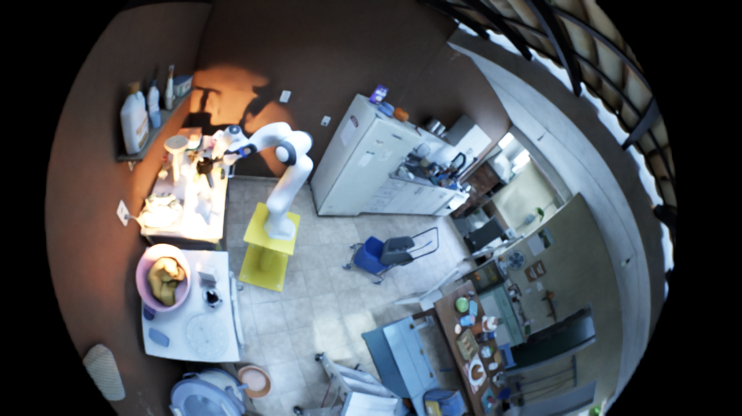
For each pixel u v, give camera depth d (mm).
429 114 2337
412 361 1387
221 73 1079
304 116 1849
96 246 178
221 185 1078
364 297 2117
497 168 3674
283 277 1783
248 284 1558
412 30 1269
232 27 770
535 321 1966
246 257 1689
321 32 1132
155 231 652
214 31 710
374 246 2301
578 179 1357
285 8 823
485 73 1760
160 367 374
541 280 2049
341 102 1853
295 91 1567
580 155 952
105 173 234
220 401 408
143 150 418
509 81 1343
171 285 591
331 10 963
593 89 315
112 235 304
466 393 1105
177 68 600
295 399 1067
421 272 2842
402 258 1923
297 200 2488
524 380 1679
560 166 1860
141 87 317
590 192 1125
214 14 569
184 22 336
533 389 1408
